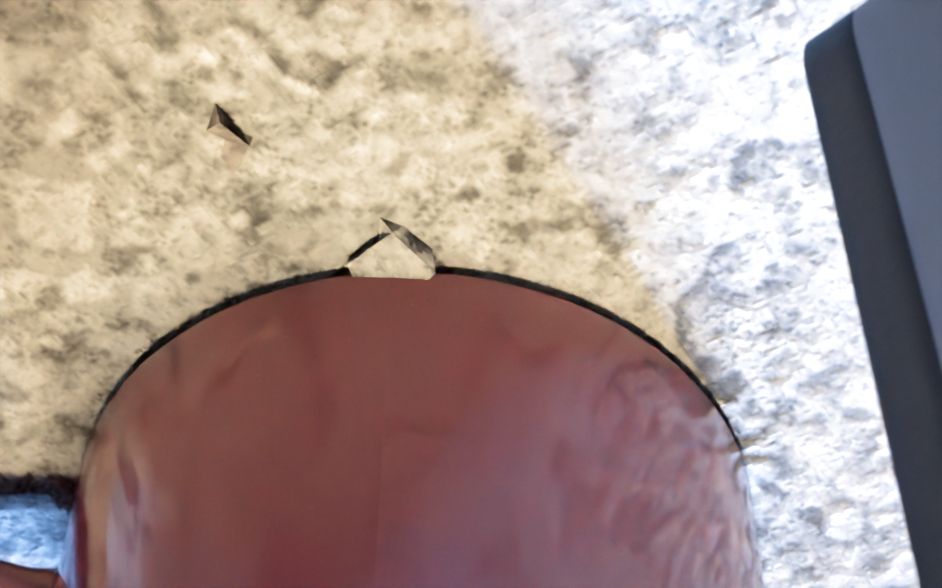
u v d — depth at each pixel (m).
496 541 0.181
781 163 0.199
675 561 0.191
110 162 0.203
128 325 0.218
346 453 0.189
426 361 0.198
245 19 0.190
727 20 0.188
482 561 0.179
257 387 0.200
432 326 0.202
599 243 0.207
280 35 0.192
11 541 0.241
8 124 0.200
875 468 0.228
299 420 0.194
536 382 0.199
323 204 0.205
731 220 0.204
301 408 0.195
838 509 0.233
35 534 0.240
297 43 0.192
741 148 0.198
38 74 0.196
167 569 0.186
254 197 0.205
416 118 0.197
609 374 0.205
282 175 0.203
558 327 0.207
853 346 0.215
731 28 0.189
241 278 0.213
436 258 0.209
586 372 0.203
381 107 0.197
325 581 0.177
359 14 0.190
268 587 0.178
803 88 0.193
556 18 0.189
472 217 0.206
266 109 0.197
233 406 0.199
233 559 0.182
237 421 0.197
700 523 0.199
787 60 0.191
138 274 0.213
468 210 0.205
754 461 0.228
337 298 0.207
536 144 0.199
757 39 0.189
